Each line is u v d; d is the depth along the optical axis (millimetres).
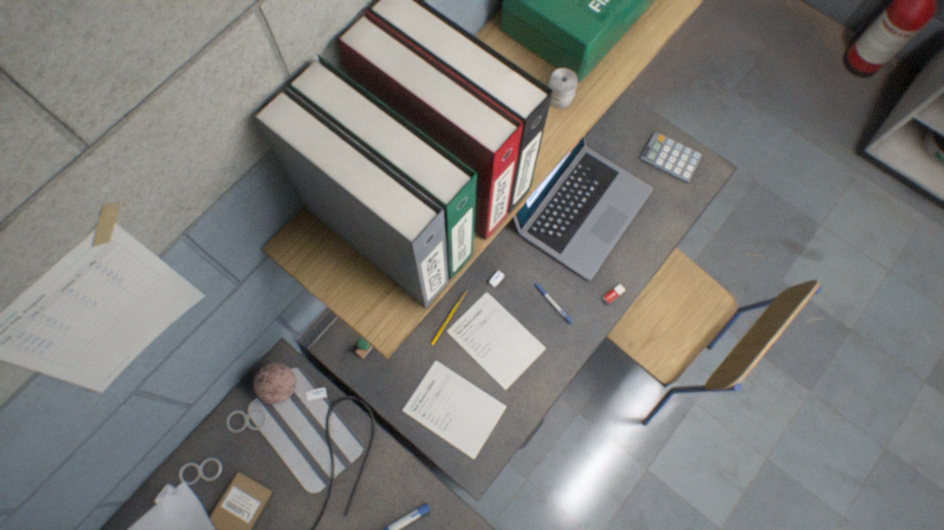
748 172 2615
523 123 863
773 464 2246
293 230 1143
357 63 916
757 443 2270
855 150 2646
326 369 1973
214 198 932
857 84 2749
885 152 2511
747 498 2210
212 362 1281
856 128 2679
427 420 1580
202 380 1298
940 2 2501
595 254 1702
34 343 816
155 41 670
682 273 1997
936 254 2497
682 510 2199
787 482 2227
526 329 1653
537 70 1251
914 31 2478
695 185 1784
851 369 2353
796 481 2228
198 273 1026
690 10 1295
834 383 2337
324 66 902
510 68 894
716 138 2667
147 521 1357
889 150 2513
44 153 648
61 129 646
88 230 767
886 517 2189
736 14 2870
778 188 2591
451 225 887
